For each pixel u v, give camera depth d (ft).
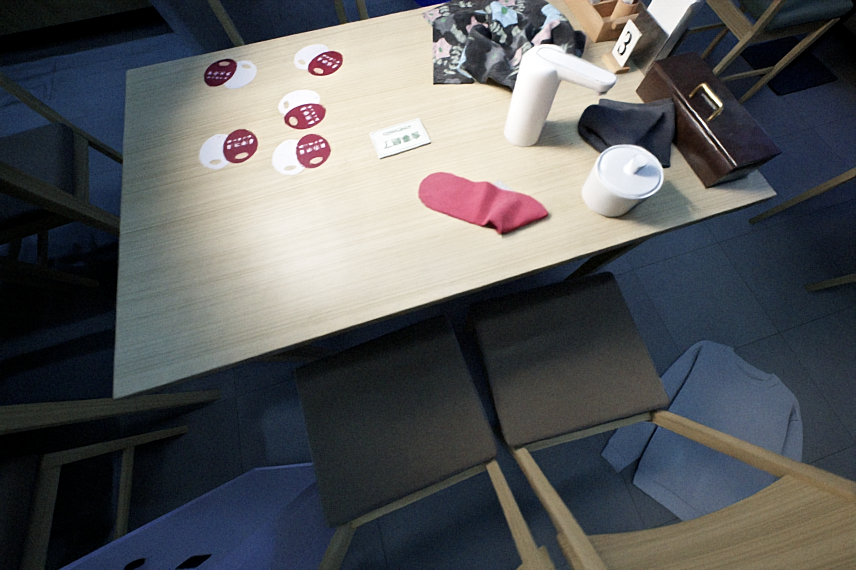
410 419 2.133
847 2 3.601
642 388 2.190
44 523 2.163
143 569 1.596
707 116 1.587
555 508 1.451
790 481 1.345
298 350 2.578
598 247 1.560
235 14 3.682
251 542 1.810
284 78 1.975
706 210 1.628
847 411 3.442
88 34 5.621
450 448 2.071
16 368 3.659
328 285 1.501
